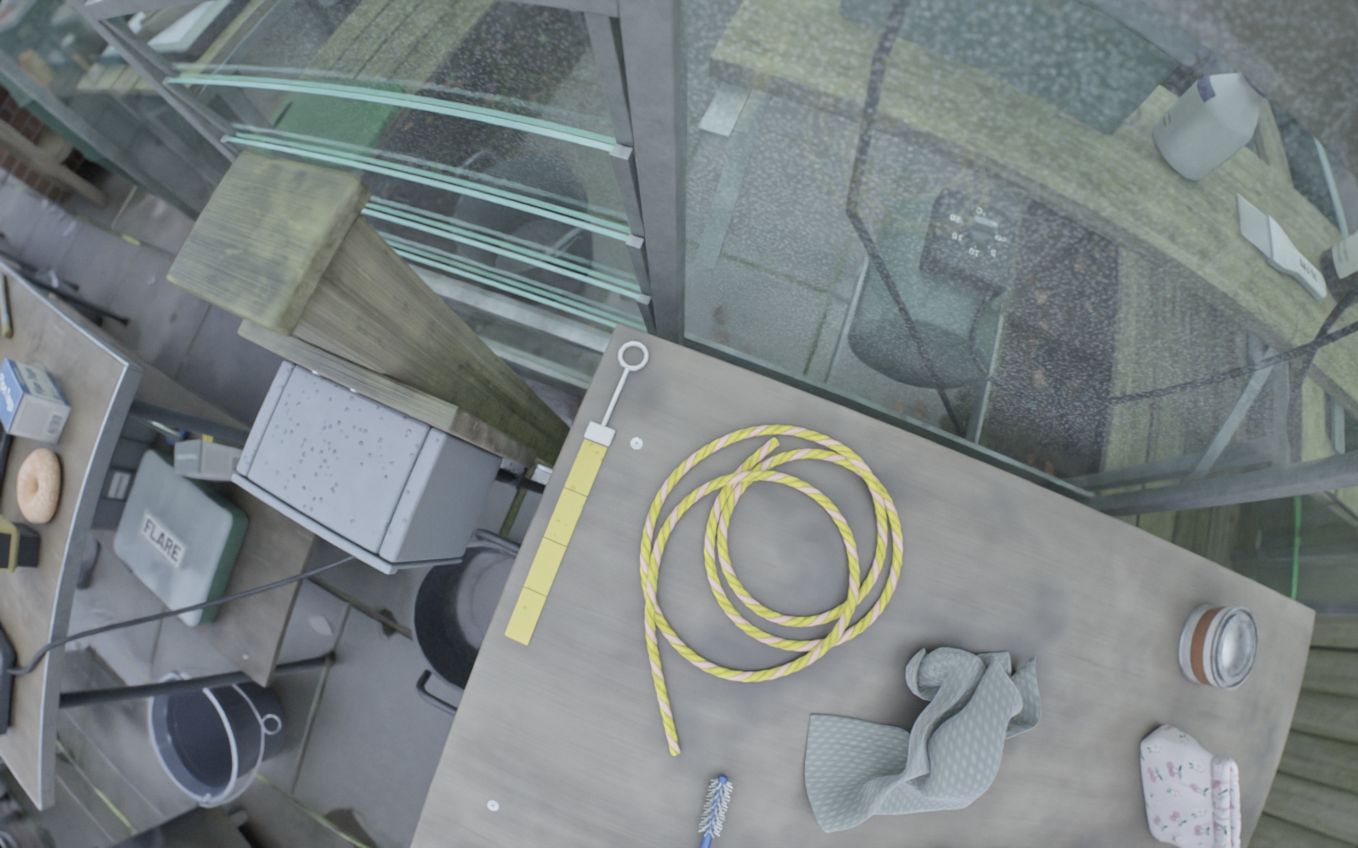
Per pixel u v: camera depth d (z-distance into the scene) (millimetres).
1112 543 394
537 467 1062
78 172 1442
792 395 422
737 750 363
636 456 411
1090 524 398
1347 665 578
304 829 967
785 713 369
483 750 361
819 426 416
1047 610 383
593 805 353
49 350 393
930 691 360
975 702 314
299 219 226
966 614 384
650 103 264
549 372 1088
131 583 1087
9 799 841
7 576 334
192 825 779
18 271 799
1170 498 462
